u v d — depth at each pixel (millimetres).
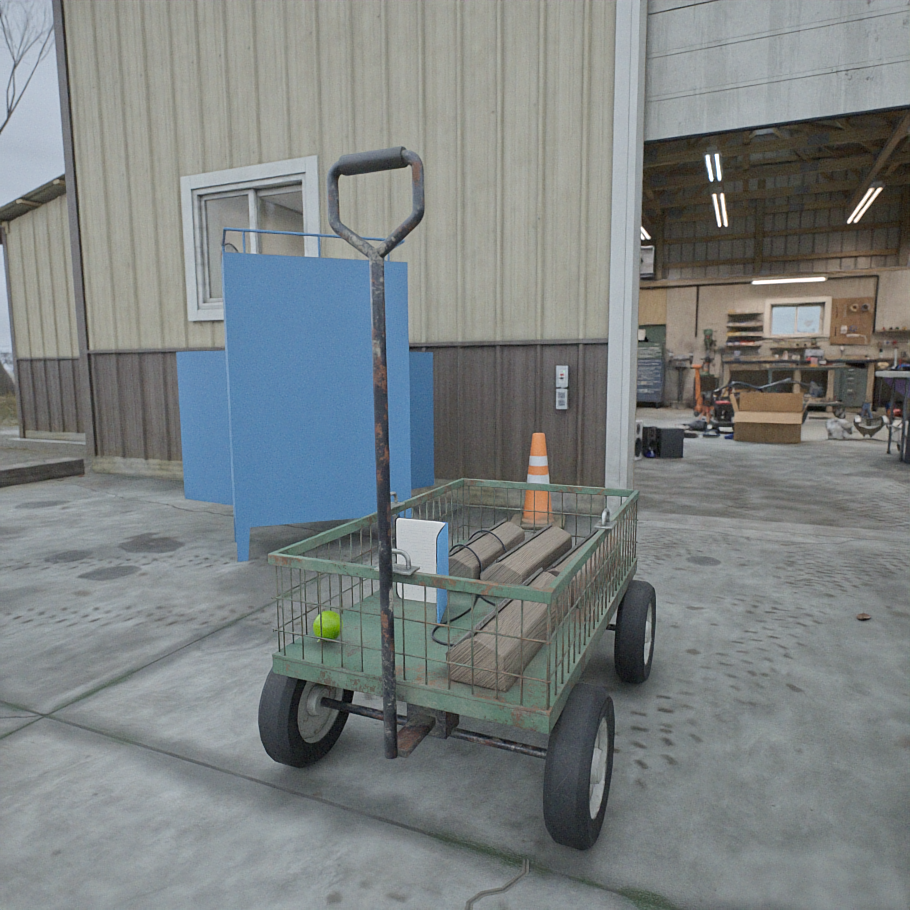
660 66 3324
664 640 1879
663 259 12918
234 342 2569
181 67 4228
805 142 8400
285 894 976
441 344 3702
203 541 2992
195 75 4168
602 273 3327
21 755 1333
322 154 3889
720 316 12456
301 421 2697
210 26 4101
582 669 1159
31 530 3214
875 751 1332
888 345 11440
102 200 4615
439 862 1038
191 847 1073
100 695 1577
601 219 3298
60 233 6931
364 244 939
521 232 3468
